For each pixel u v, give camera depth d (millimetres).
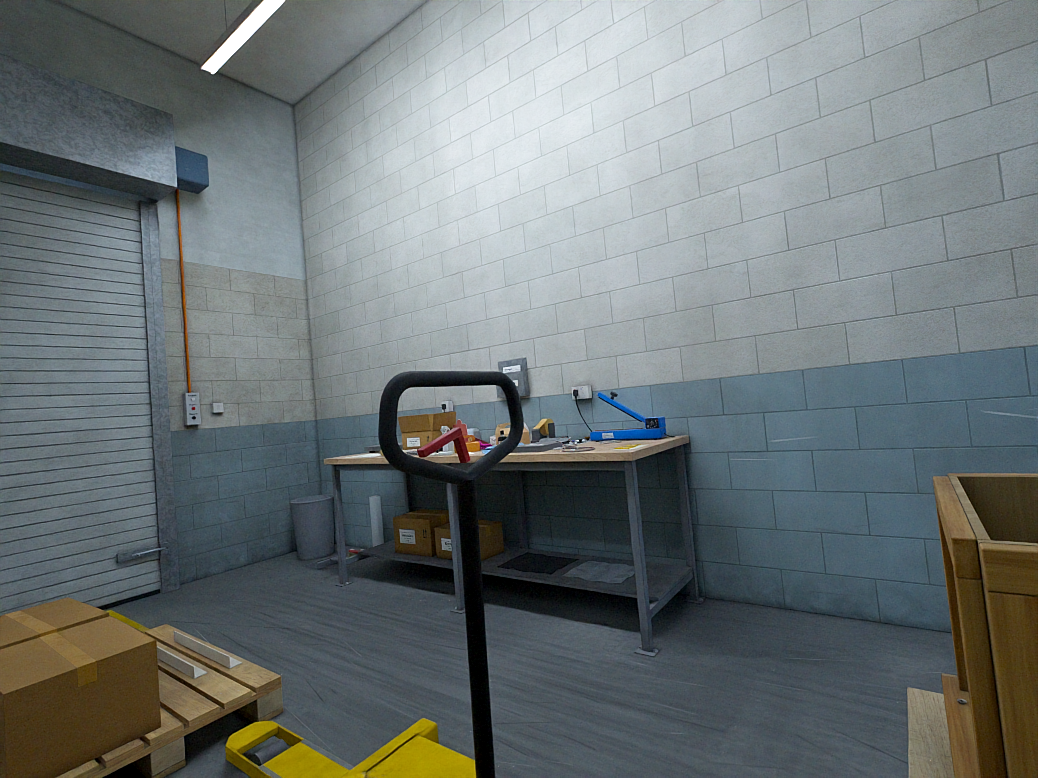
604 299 3171
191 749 1878
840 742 1611
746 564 2706
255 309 4689
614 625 2591
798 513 2557
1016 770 415
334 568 4075
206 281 4377
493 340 3702
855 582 2419
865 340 2380
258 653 2640
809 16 2491
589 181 3218
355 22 4195
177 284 4197
